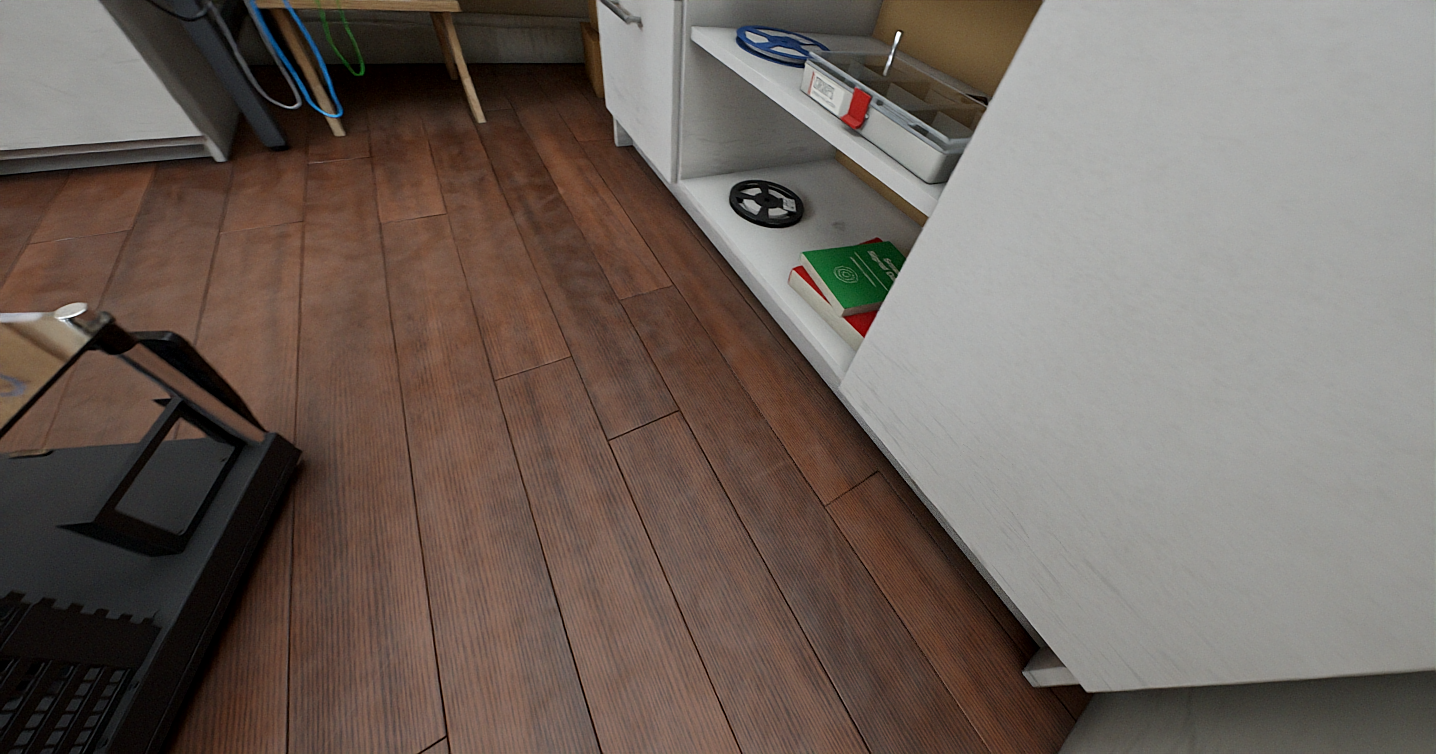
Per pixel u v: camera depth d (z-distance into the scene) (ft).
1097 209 0.949
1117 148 0.887
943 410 1.508
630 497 1.825
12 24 2.014
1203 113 0.767
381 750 1.218
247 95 2.693
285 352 1.978
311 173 2.873
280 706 1.237
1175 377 0.921
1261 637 0.924
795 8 2.540
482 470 1.790
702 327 2.562
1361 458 0.728
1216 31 0.724
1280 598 0.878
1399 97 0.596
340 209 2.687
